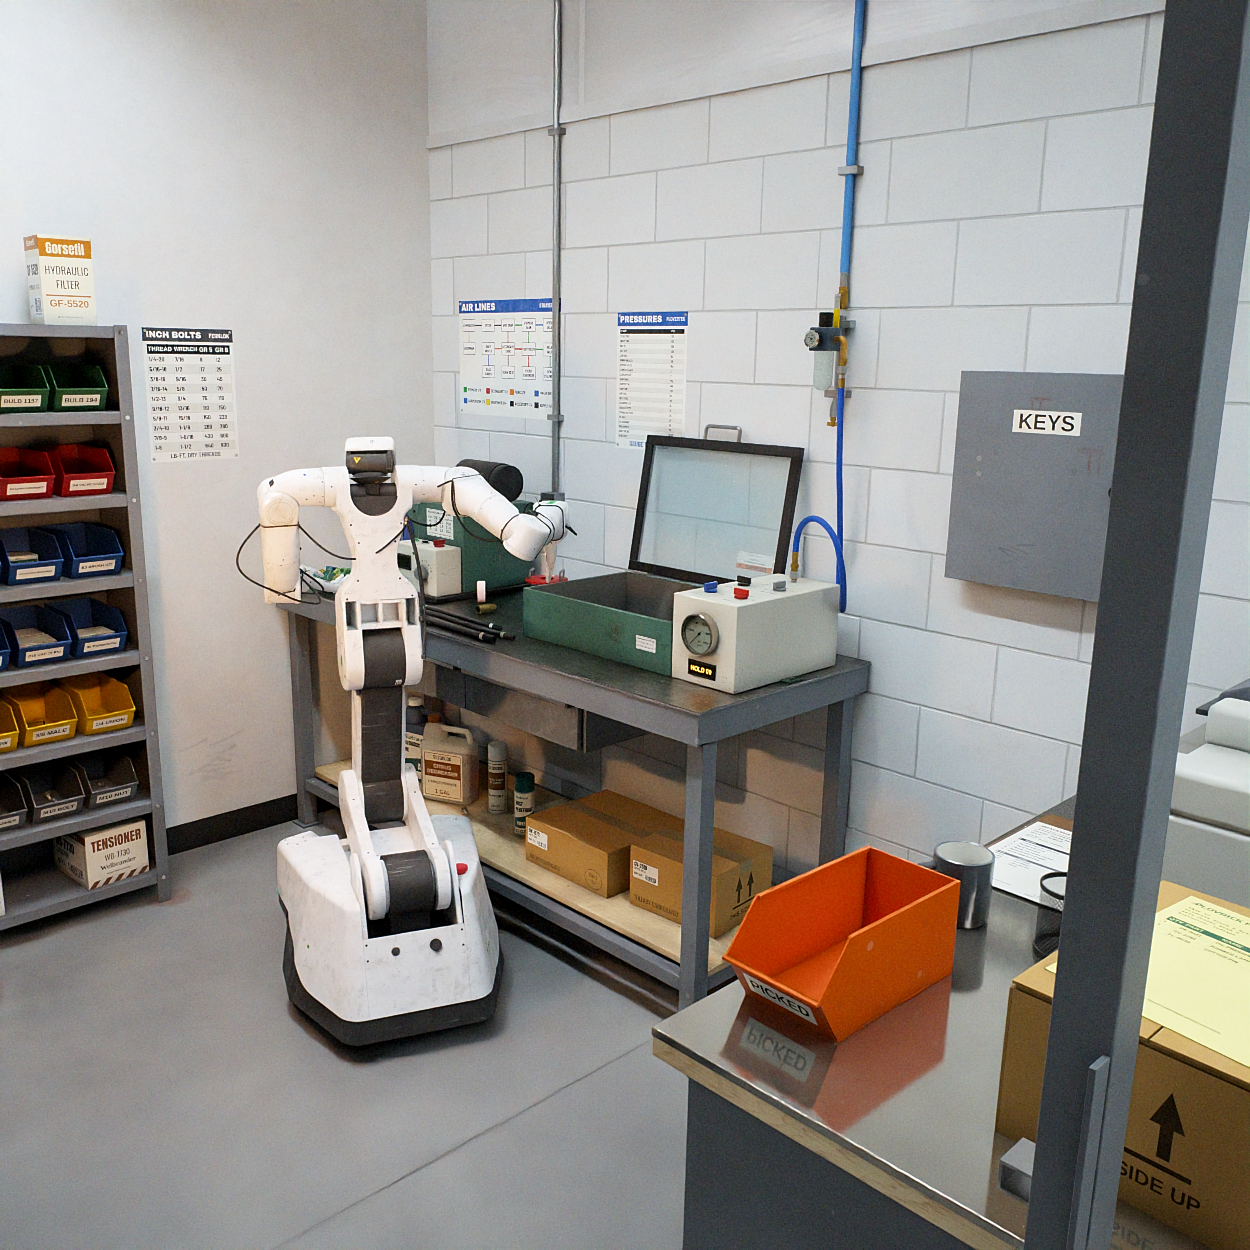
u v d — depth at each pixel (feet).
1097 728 2.748
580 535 12.898
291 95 12.526
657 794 12.621
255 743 13.604
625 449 12.192
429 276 14.133
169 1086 9.002
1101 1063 2.819
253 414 12.869
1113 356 8.449
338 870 9.952
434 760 12.954
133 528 11.090
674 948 9.920
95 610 11.829
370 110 13.202
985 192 8.961
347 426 13.713
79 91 11.067
